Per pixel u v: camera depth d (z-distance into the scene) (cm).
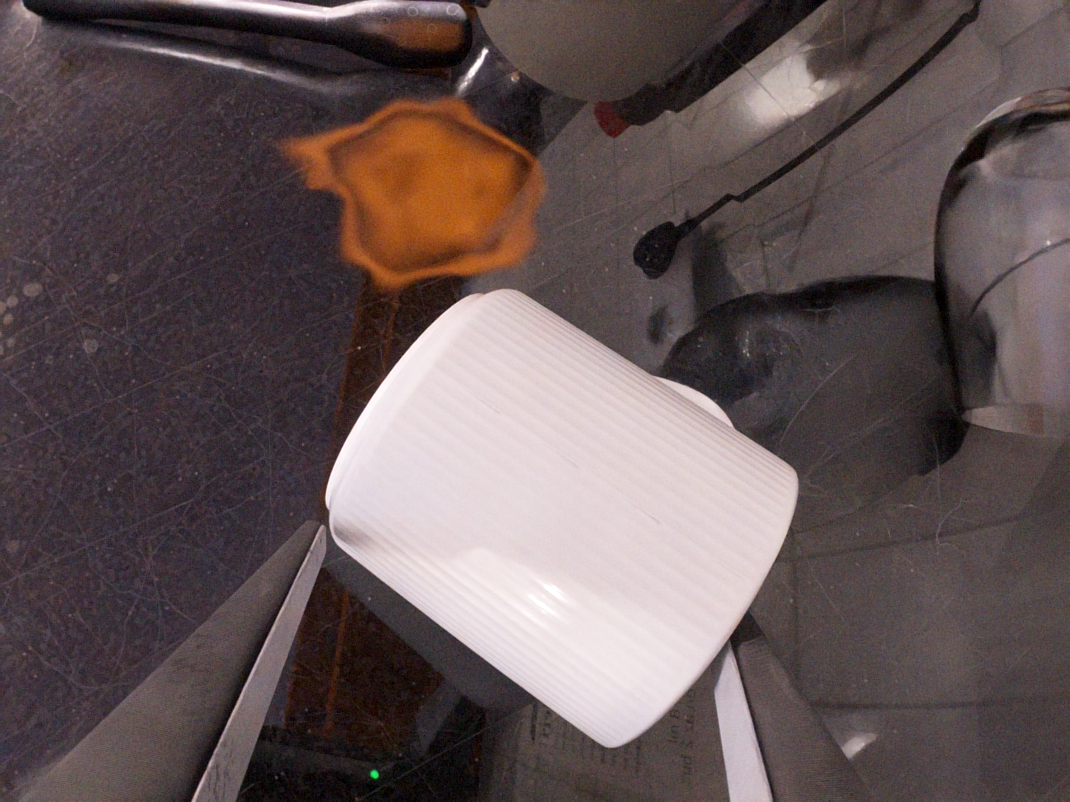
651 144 28.3
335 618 22.2
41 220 24.9
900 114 30.2
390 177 26.7
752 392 25.7
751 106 29.3
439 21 25.5
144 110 26.6
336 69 27.9
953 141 30.1
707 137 28.6
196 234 25.4
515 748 21.7
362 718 21.5
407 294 25.5
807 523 24.5
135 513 22.5
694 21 30.4
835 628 23.6
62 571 21.7
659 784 21.7
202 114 26.8
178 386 23.8
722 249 27.2
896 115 30.1
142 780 10.5
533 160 27.5
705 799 21.7
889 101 30.3
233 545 22.5
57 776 10.3
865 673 23.3
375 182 26.6
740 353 26.1
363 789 20.9
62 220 25.0
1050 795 22.5
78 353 23.7
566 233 26.7
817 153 29.0
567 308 25.9
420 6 25.0
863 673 23.3
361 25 25.8
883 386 26.3
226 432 23.5
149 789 10.4
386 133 27.2
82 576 21.7
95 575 21.8
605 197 27.3
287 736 21.1
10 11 27.5
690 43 30.0
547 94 28.5
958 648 23.8
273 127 26.9
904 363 26.7
